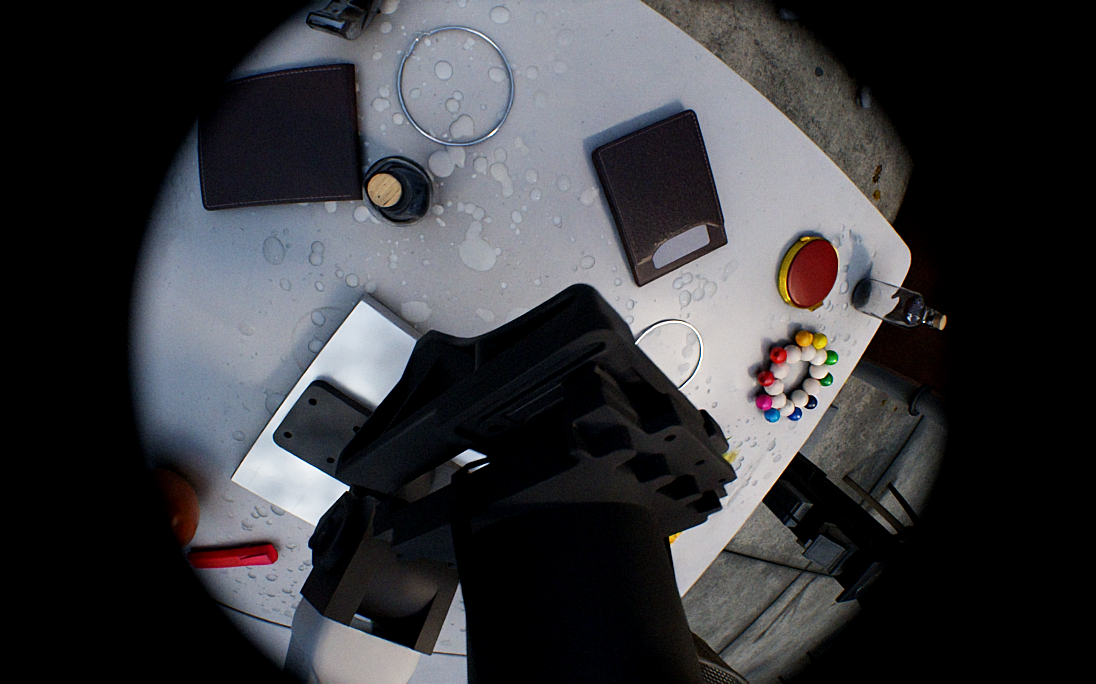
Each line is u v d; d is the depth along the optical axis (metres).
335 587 0.164
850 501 1.017
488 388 0.080
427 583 0.193
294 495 0.307
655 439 0.079
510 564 0.079
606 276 0.308
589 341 0.071
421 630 0.182
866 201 0.332
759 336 0.364
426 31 0.219
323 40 0.207
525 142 0.259
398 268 0.274
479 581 0.071
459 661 0.478
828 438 1.595
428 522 0.090
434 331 0.167
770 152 0.295
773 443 0.428
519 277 0.294
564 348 0.071
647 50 0.249
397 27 0.214
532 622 0.070
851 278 0.363
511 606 0.073
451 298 0.290
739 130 0.283
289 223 0.246
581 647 0.065
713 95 0.269
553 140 0.262
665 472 0.081
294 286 0.262
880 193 1.171
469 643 0.078
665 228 0.292
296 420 0.272
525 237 0.284
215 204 0.221
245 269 0.250
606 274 0.308
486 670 0.064
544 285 0.301
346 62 0.216
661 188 0.279
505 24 0.227
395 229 0.263
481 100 0.243
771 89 0.970
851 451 1.683
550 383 0.079
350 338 0.268
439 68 0.229
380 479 0.114
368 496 0.215
